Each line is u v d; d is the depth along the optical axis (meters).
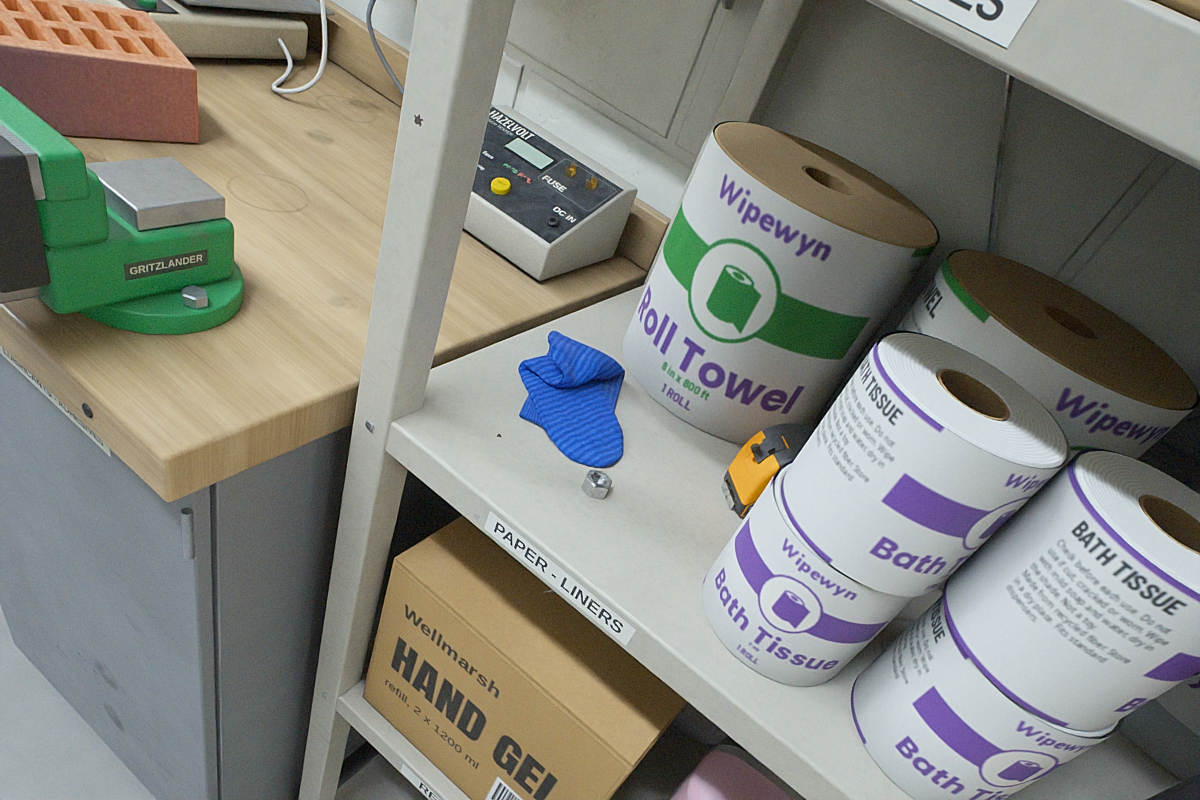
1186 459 0.671
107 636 0.812
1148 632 0.344
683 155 0.804
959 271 0.550
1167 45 0.236
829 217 0.534
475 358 0.627
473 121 0.411
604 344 0.712
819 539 0.421
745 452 0.591
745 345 0.605
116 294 0.496
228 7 0.825
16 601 0.980
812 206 0.538
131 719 0.913
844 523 0.407
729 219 0.566
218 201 0.518
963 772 0.434
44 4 0.659
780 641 0.468
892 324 0.756
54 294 0.466
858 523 0.401
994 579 0.397
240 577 0.639
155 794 1.021
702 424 0.661
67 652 0.947
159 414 0.472
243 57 0.867
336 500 0.684
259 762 0.924
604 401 0.631
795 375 0.620
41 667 1.074
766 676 0.490
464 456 0.540
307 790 0.978
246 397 0.507
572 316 0.729
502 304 0.701
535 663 0.621
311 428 0.546
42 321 0.493
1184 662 0.351
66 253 0.455
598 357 0.641
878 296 0.580
